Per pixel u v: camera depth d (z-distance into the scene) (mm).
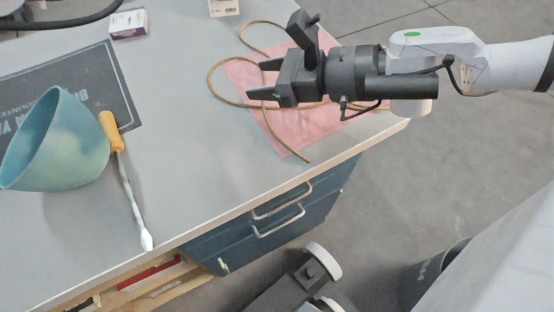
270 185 518
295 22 368
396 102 413
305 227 1166
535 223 90
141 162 538
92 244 457
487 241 131
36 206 488
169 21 758
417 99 369
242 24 748
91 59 680
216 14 757
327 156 548
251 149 554
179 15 771
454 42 339
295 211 867
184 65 669
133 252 453
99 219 480
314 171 548
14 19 2143
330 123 586
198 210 492
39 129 495
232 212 502
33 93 623
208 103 610
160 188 512
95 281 444
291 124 583
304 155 549
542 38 336
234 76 648
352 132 577
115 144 521
